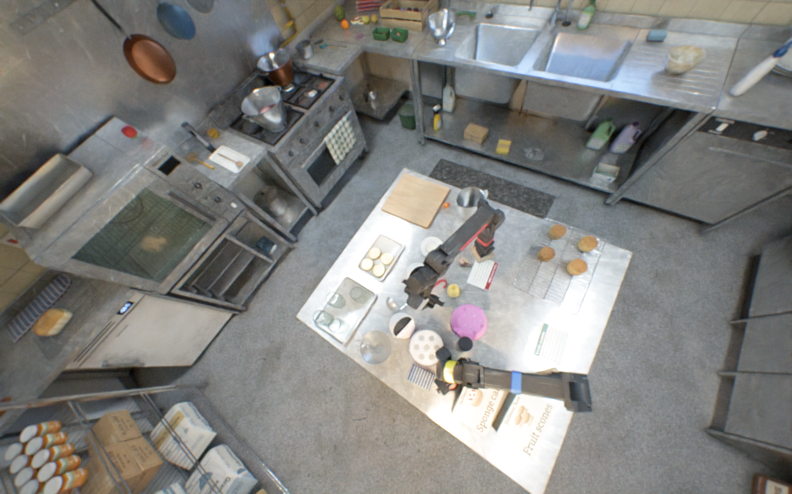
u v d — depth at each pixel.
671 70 1.361
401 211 1.324
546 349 0.977
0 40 1.138
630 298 1.793
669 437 1.473
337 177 2.464
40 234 1.174
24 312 1.498
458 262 1.181
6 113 1.229
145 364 1.791
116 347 1.586
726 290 1.710
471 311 0.951
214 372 2.118
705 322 1.661
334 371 1.951
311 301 1.234
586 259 1.085
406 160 2.673
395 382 1.026
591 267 1.068
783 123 1.186
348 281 1.240
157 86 1.618
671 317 1.705
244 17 1.831
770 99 1.230
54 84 1.303
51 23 1.222
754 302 1.537
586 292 1.016
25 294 1.534
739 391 1.378
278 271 2.404
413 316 1.118
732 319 1.642
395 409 1.776
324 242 2.443
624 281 1.843
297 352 2.061
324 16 2.317
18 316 1.494
